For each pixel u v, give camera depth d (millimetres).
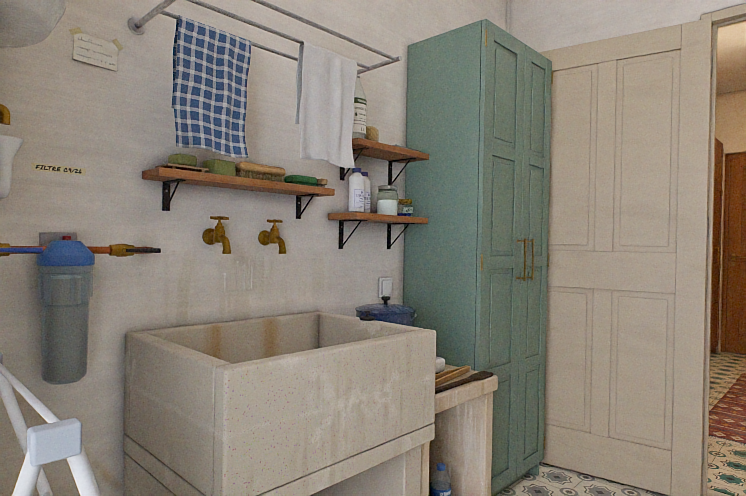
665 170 2199
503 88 2027
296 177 1650
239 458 997
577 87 2409
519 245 2146
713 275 4991
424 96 2125
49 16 931
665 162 2199
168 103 1430
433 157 2088
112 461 1338
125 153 1347
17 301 1178
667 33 2195
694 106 2137
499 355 2043
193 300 1496
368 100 2024
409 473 1470
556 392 2457
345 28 1925
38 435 446
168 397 1151
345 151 1572
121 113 1338
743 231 5213
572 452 2411
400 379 1355
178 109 1297
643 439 2246
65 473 1257
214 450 999
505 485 2096
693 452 2133
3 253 1086
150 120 1394
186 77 1315
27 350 1194
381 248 2097
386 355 1312
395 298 2168
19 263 1179
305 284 1805
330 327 1745
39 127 1203
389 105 2117
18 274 1178
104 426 1322
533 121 2225
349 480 1620
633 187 2270
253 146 1637
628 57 2283
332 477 1180
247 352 1582
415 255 2152
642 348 2246
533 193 2238
